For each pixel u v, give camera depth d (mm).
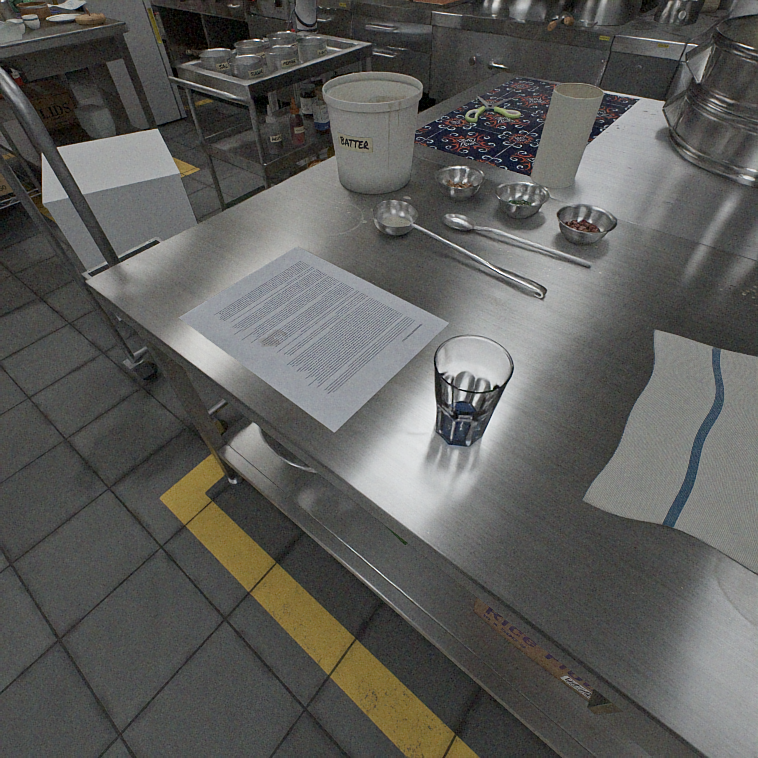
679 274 761
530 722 807
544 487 499
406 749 949
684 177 1004
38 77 2235
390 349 651
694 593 423
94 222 863
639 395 584
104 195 1514
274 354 649
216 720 988
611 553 449
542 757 937
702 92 993
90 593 1172
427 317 697
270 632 1103
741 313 691
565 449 532
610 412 568
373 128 861
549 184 979
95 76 3308
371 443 543
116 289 762
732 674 380
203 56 1723
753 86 882
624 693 373
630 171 1030
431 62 2532
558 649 407
